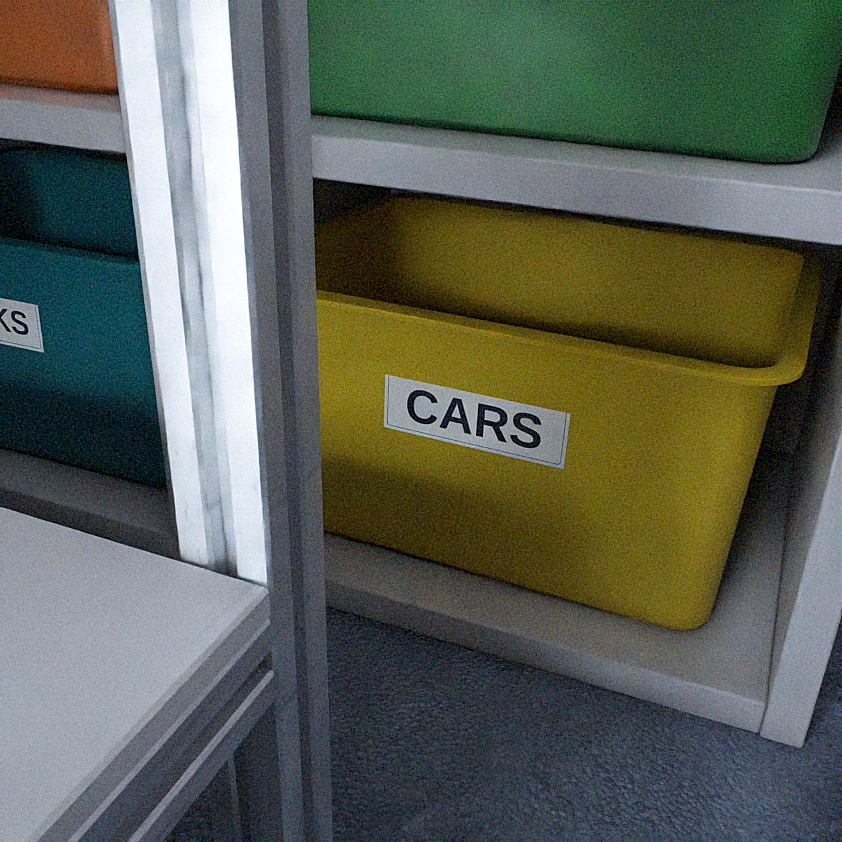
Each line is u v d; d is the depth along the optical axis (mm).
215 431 277
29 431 734
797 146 440
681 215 431
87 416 701
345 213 729
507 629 580
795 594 498
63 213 923
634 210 438
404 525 630
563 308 766
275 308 253
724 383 488
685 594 563
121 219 900
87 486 713
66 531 307
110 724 233
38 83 592
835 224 408
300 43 238
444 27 476
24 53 584
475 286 790
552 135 481
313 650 325
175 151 234
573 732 537
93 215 911
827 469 468
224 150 226
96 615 270
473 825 478
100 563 292
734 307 710
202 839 466
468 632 591
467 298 797
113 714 236
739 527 690
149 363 653
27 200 923
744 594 618
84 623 267
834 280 721
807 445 653
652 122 457
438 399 567
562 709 553
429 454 592
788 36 417
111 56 563
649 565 563
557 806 491
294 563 307
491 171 457
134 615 270
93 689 244
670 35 436
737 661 560
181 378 263
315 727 341
